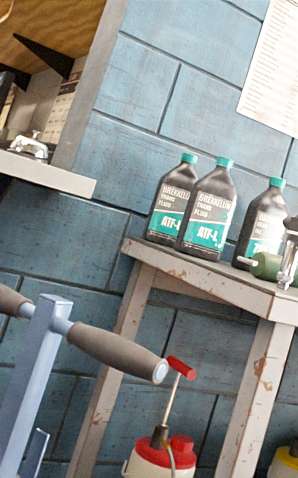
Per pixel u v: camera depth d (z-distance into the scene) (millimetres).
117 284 1449
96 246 1415
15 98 3084
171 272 1200
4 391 1316
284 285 1028
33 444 746
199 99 1545
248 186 1643
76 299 1395
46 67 2615
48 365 712
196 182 1322
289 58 1695
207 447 1614
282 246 1719
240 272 1216
